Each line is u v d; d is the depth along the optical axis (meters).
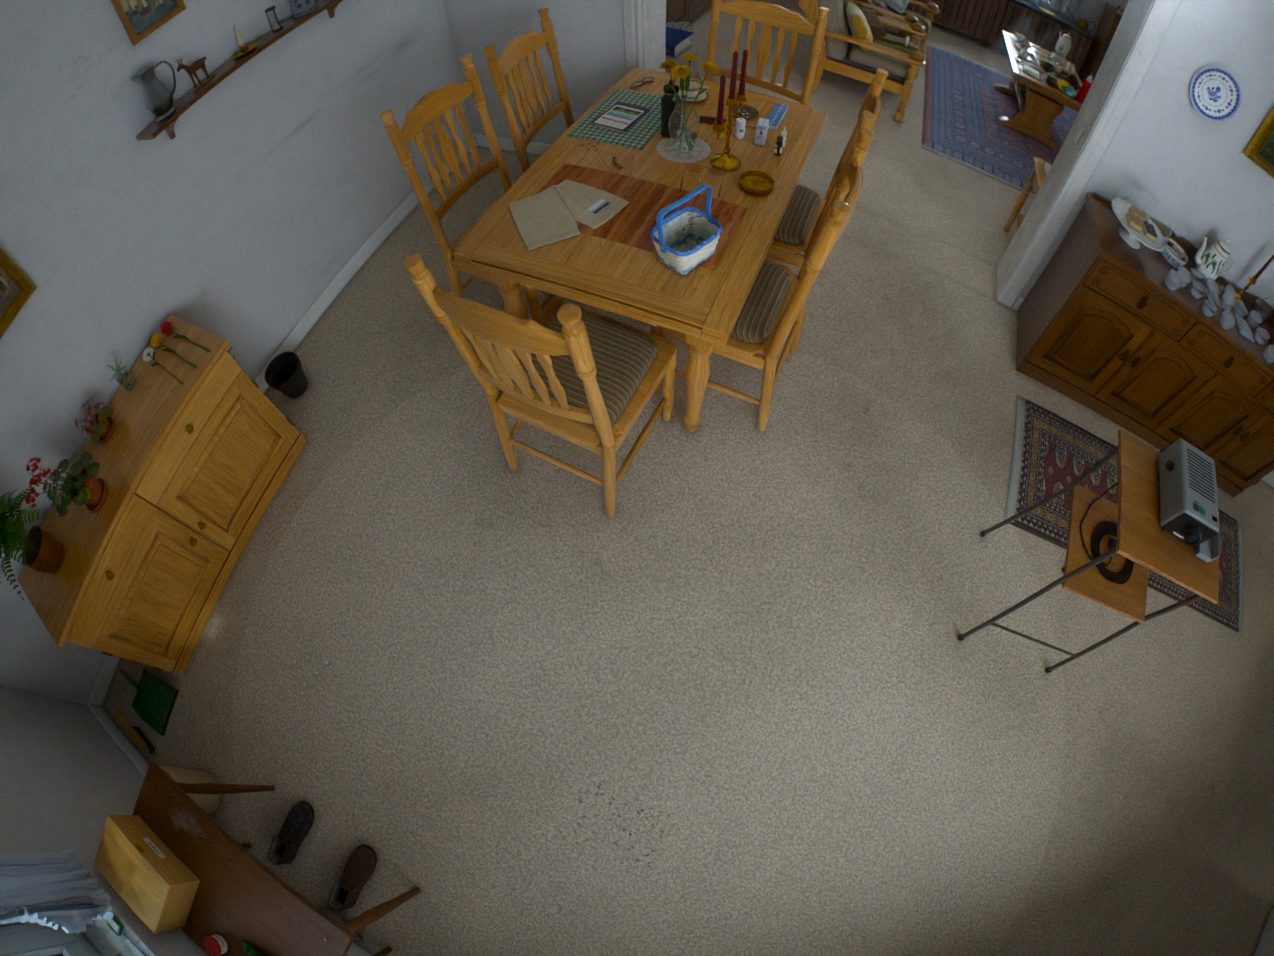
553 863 1.636
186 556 1.777
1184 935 1.176
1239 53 0.863
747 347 1.907
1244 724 1.564
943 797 1.666
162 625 1.702
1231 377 1.616
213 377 1.672
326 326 2.601
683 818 1.700
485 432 2.314
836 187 1.636
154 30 1.057
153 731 1.754
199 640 1.941
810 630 1.957
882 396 2.350
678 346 2.467
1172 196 1.537
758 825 1.678
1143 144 1.455
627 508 2.165
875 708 1.827
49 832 0.846
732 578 2.045
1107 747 1.657
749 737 1.810
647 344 1.884
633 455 2.055
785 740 1.799
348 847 1.629
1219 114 1.100
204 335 1.675
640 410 1.878
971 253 2.746
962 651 1.890
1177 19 0.947
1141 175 1.570
